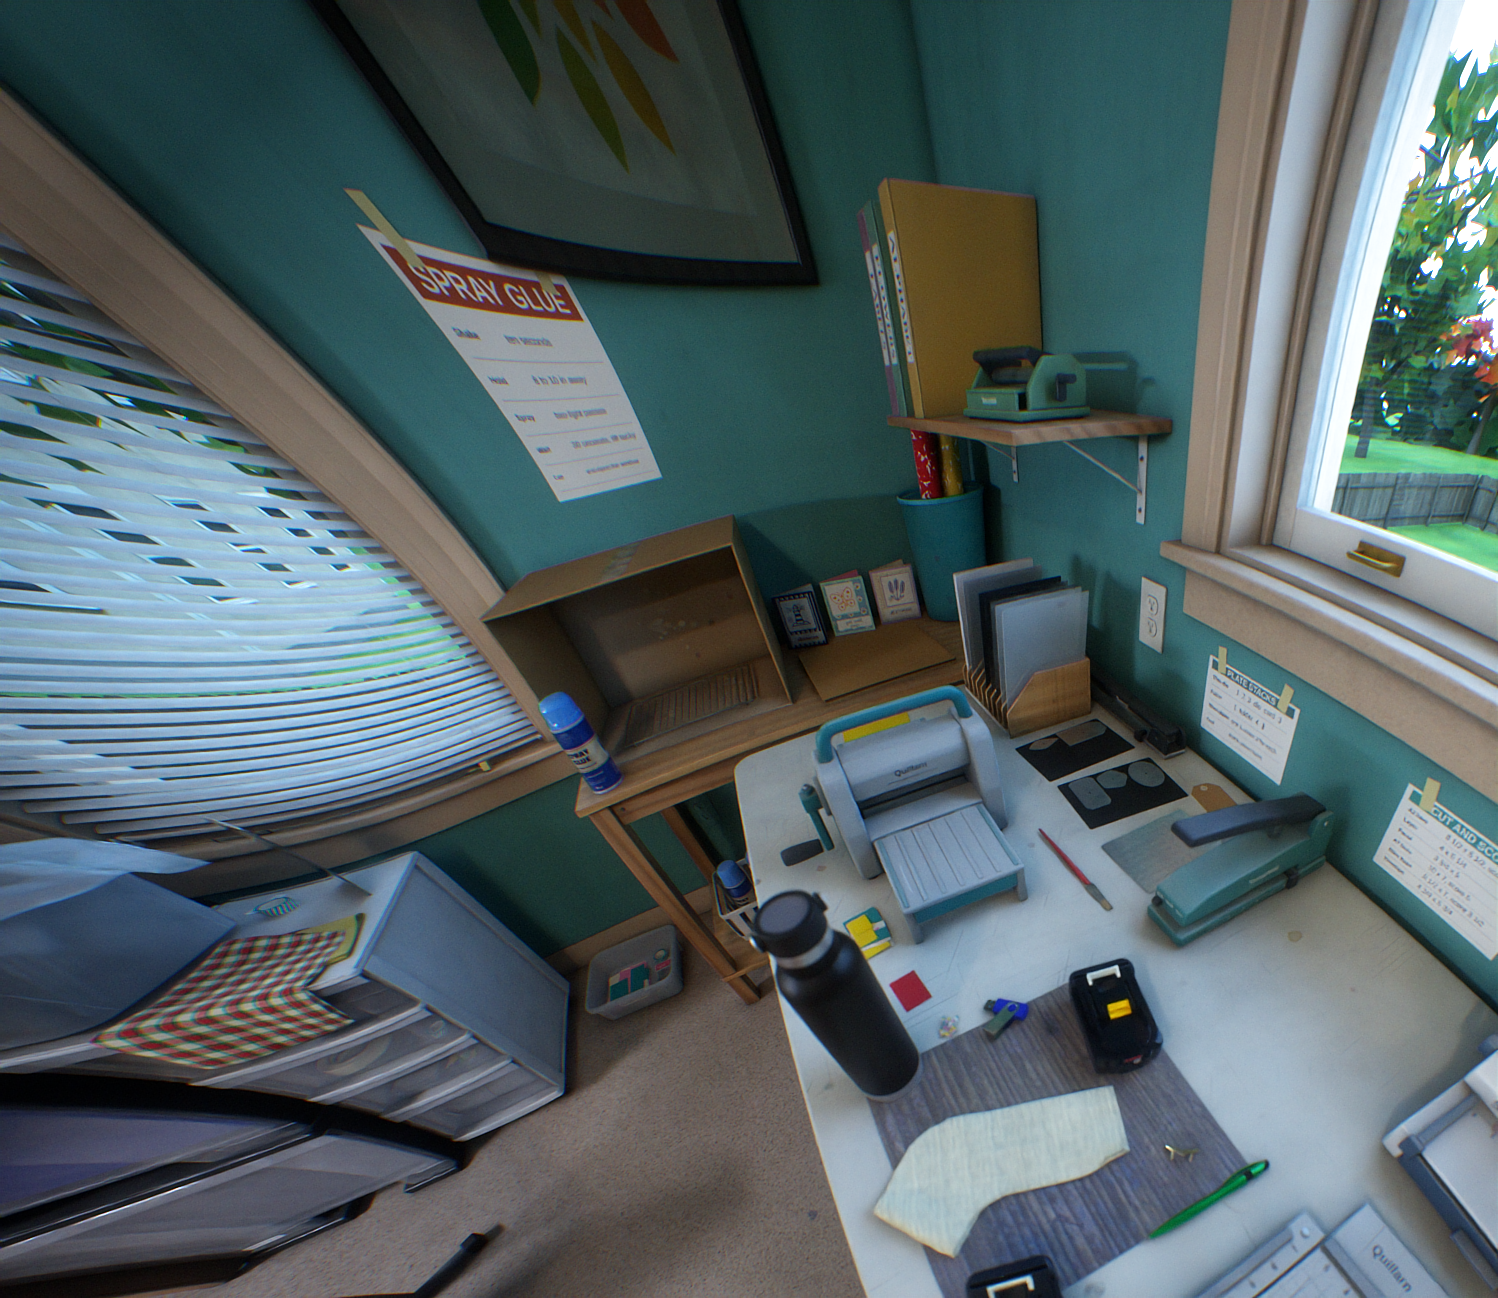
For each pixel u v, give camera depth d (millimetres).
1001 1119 557
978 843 722
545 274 735
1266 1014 636
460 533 839
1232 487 658
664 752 1030
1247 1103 570
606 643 1079
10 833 871
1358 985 659
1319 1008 640
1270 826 650
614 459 897
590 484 902
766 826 863
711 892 1602
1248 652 775
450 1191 1137
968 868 693
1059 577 912
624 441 887
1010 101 646
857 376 1014
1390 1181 514
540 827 1278
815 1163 1237
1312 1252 465
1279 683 751
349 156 658
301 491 786
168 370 700
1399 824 674
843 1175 525
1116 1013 585
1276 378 568
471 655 1000
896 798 798
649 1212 1143
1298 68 392
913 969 682
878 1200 511
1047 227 682
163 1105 805
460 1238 1070
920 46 763
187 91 628
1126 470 810
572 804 1295
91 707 825
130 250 649
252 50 627
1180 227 521
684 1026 1465
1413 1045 606
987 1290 415
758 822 870
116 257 650
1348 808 739
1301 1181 518
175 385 721
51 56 613
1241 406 583
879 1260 476
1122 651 1060
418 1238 1067
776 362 926
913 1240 488
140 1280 964
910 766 708
